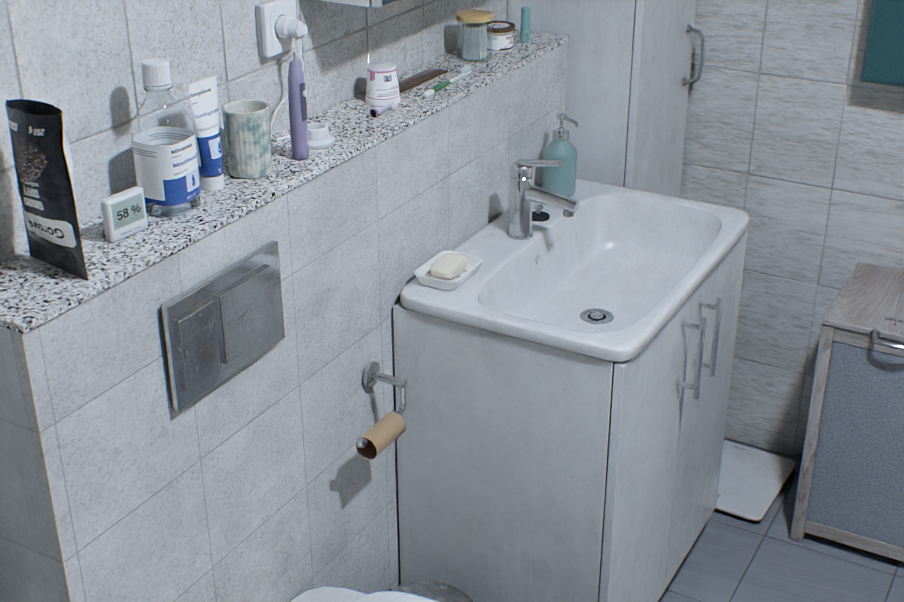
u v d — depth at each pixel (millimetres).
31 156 1472
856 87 2774
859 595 2736
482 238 2410
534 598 2318
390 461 2343
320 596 2117
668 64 2779
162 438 1714
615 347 2006
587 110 2718
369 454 2114
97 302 1539
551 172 2581
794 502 3052
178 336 1663
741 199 3018
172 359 1669
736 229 2447
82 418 1561
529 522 2248
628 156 2714
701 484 2683
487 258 2324
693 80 2883
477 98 2334
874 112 2776
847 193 2881
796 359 3116
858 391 2685
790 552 2874
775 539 2918
